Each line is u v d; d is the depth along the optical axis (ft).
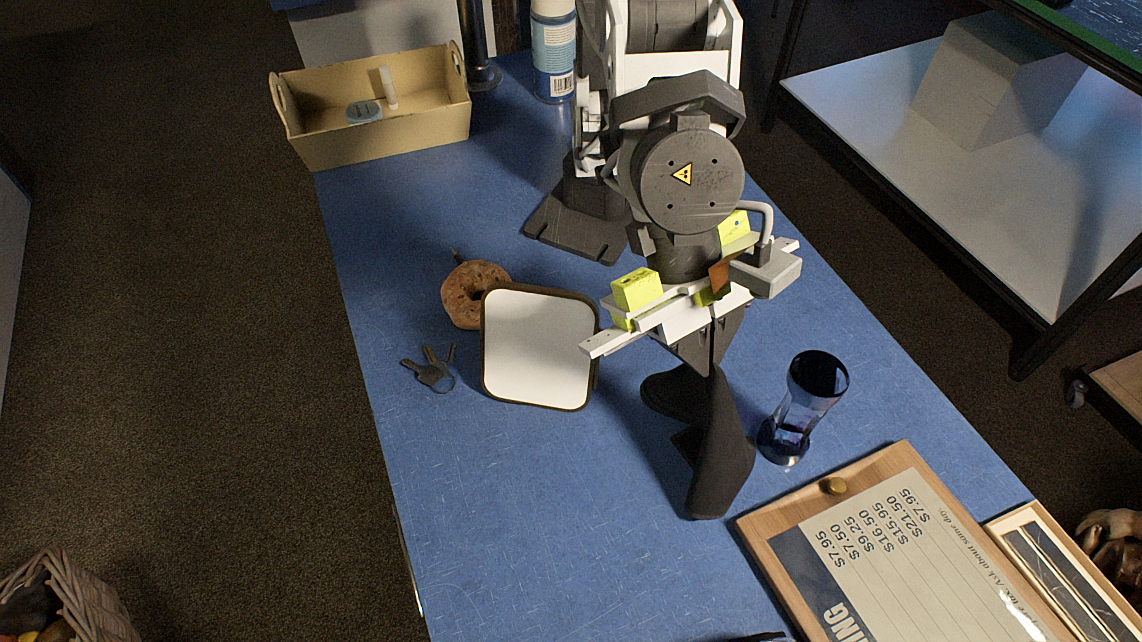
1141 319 6.298
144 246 6.892
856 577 1.845
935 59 6.666
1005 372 5.922
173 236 6.983
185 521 5.068
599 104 2.350
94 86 8.716
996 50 6.055
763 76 8.872
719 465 1.885
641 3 1.319
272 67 9.001
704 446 1.867
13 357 6.017
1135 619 1.808
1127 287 5.552
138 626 4.603
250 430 5.555
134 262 6.750
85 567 4.853
